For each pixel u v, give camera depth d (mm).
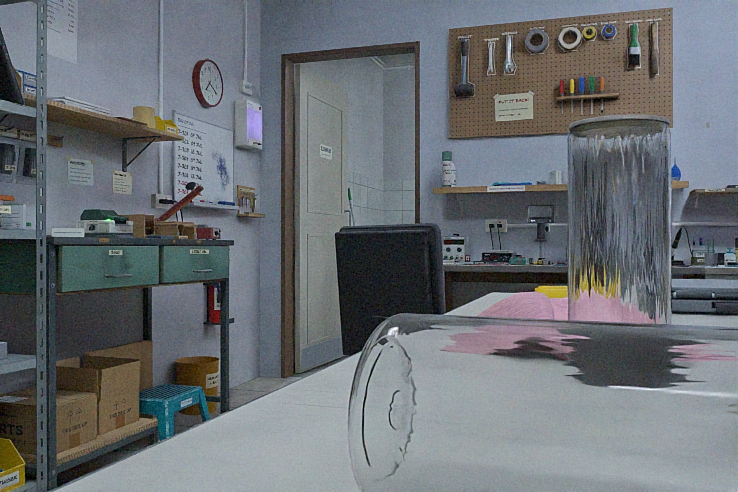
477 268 3313
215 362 3406
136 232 2848
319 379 399
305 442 270
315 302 4647
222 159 3899
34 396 2277
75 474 2472
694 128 3578
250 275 4246
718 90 3542
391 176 6925
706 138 3560
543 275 3766
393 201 6915
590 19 3721
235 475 231
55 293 2088
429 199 4022
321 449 261
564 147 3784
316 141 4661
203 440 272
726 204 3530
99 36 2935
